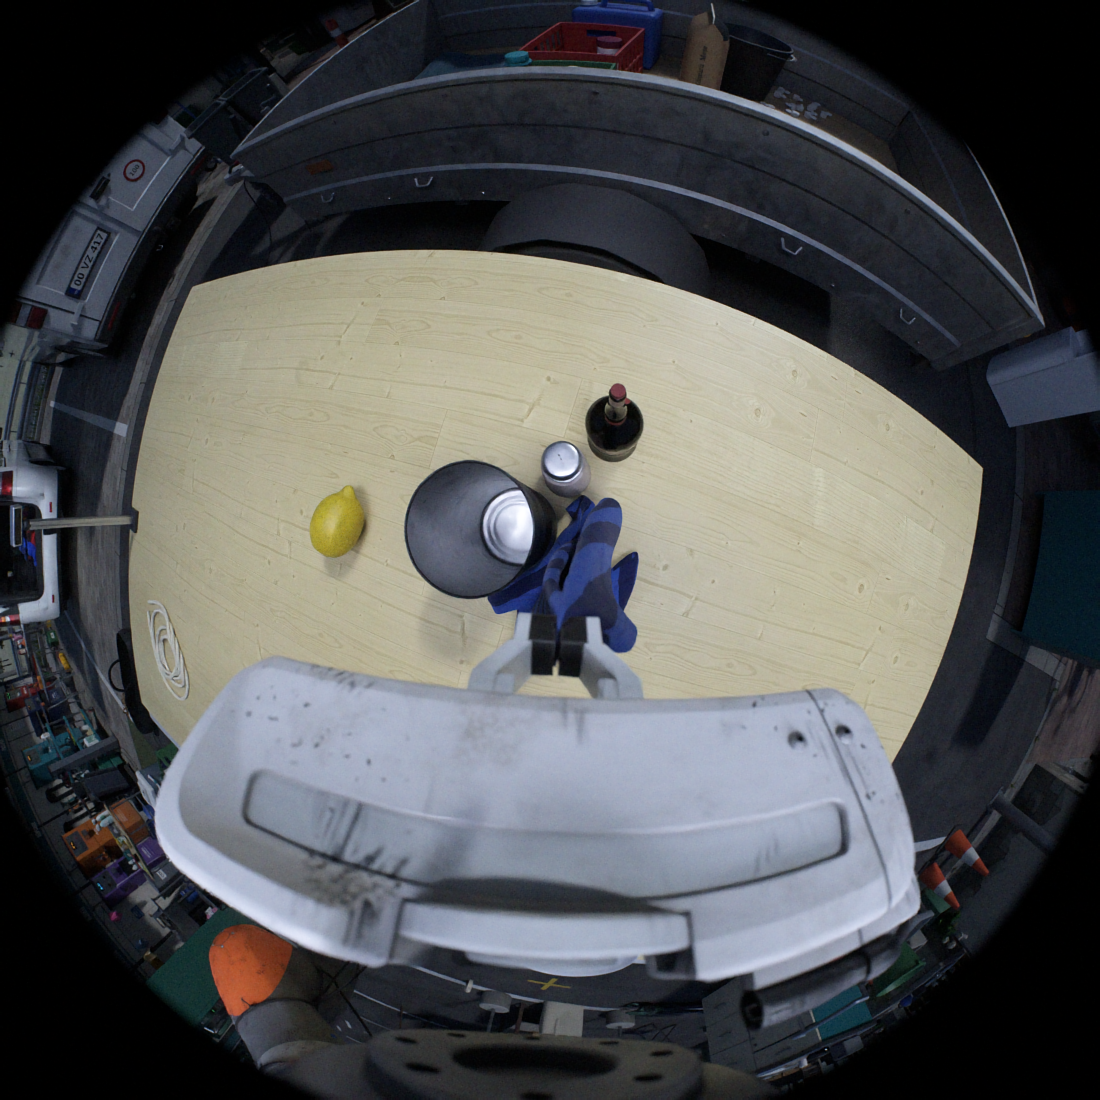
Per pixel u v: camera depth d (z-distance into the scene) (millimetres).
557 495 452
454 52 501
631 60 398
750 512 424
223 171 1268
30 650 2404
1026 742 898
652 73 497
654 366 422
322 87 349
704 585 439
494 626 476
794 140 246
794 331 1035
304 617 516
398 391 464
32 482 1119
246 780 58
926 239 258
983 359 837
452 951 1554
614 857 57
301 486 496
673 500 435
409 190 622
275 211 1236
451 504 348
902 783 1104
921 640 397
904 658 404
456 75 261
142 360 1475
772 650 434
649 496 438
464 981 1618
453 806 64
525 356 440
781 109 452
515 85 287
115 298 976
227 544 530
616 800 67
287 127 305
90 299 773
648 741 80
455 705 88
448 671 490
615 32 340
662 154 407
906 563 394
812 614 423
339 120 335
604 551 262
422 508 289
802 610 425
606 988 1462
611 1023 1361
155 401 547
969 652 1007
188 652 581
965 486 359
